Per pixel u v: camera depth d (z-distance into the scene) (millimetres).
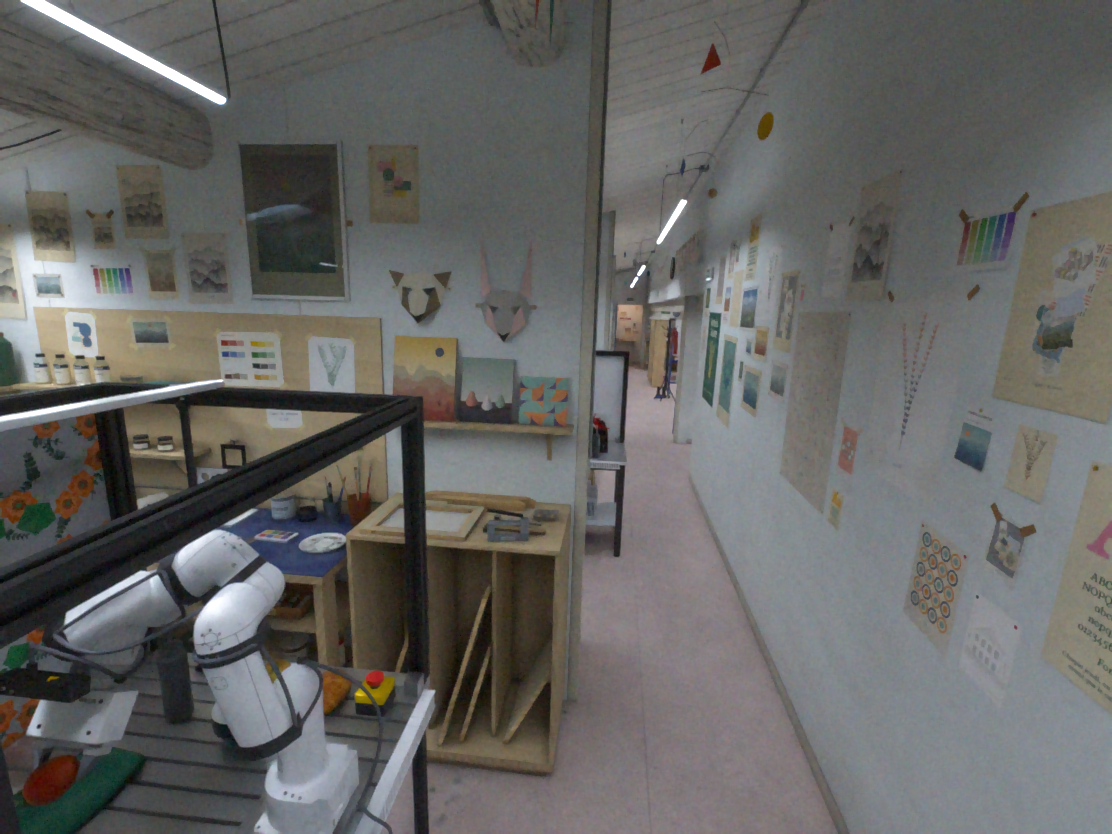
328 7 1688
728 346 4160
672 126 3609
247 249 2197
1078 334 1017
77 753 1074
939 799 1356
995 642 1190
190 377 2352
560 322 2128
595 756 2183
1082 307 1012
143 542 474
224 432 2389
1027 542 1116
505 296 2096
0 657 1062
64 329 2376
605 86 1971
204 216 2208
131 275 2299
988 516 1234
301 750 899
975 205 1336
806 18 2477
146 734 1130
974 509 1282
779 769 2147
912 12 1685
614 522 4003
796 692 2366
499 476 2294
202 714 1185
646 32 2281
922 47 1617
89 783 990
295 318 2239
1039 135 1141
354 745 1114
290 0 1620
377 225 2132
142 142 1869
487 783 2045
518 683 2452
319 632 1948
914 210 1614
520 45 1791
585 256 2060
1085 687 964
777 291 2959
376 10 1753
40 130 2014
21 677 750
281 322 2250
